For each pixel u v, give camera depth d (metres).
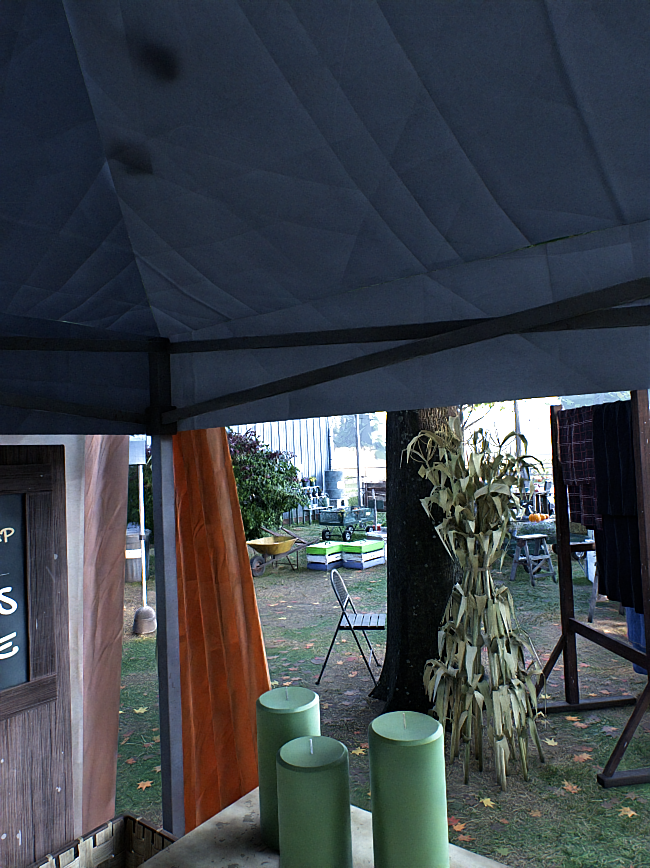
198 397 1.203
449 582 4.177
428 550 4.170
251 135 0.690
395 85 0.590
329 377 0.943
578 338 0.763
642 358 0.717
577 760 3.442
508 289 0.818
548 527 9.268
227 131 0.694
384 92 0.600
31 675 0.880
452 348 0.824
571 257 0.767
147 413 1.214
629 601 3.506
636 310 0.701
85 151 0.769
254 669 1.221
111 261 0.971
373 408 0.952
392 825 0.547
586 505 3.888
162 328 1.226
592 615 6.110
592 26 0.500
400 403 0.922
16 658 0.870
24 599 0.883
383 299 0.939
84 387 1.124
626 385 0.725
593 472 3.732
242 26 0.576
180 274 1.003
